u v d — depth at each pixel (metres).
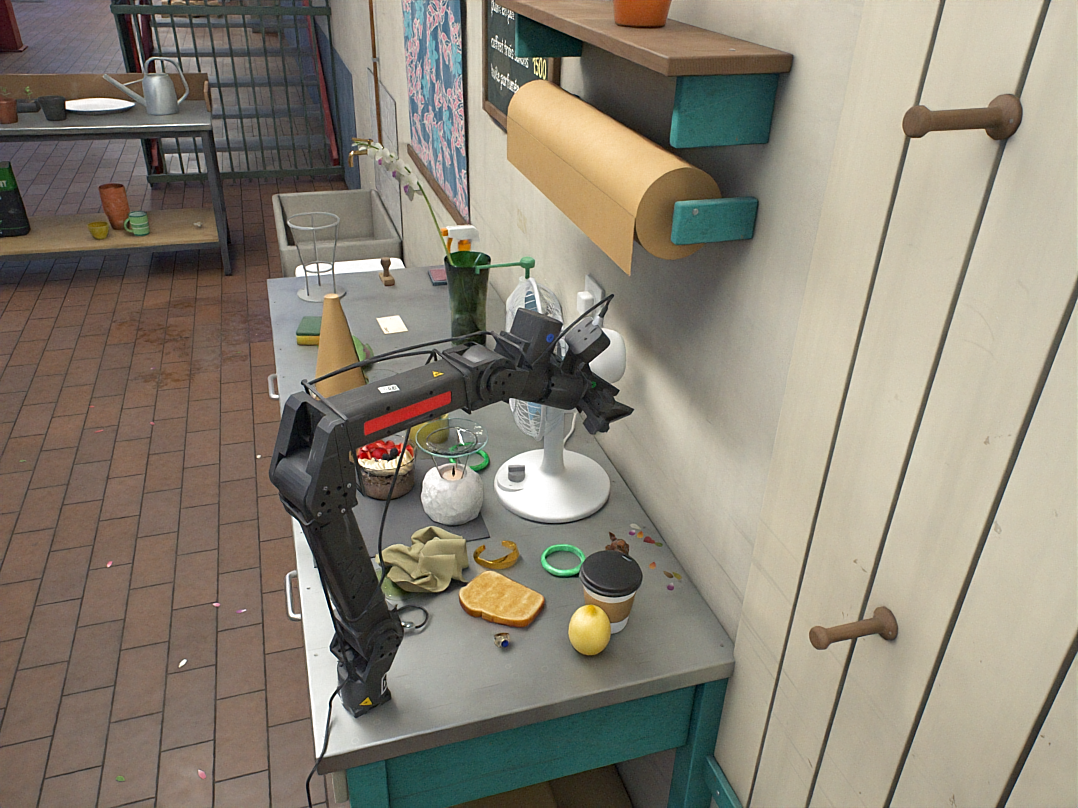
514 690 1.155
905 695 0.866
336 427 0.876
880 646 0.894
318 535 0.943
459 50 2.346
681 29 1.088
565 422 1.756
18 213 4.421
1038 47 0.630
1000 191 0.676
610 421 1.184
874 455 0.863
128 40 5.774
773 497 1.059
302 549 1.392
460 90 2.397
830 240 0.886
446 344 2.050
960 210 0.717
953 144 0.715
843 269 0.872
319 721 1.104
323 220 4.550
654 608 1.298
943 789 0.831
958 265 0.726
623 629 1.258
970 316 0.721
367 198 4.562
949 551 0.780
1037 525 0.683
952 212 0.725
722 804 1.287
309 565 1.359
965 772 0.799
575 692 1.155
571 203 1.248
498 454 1.647
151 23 6.729
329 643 1.219
